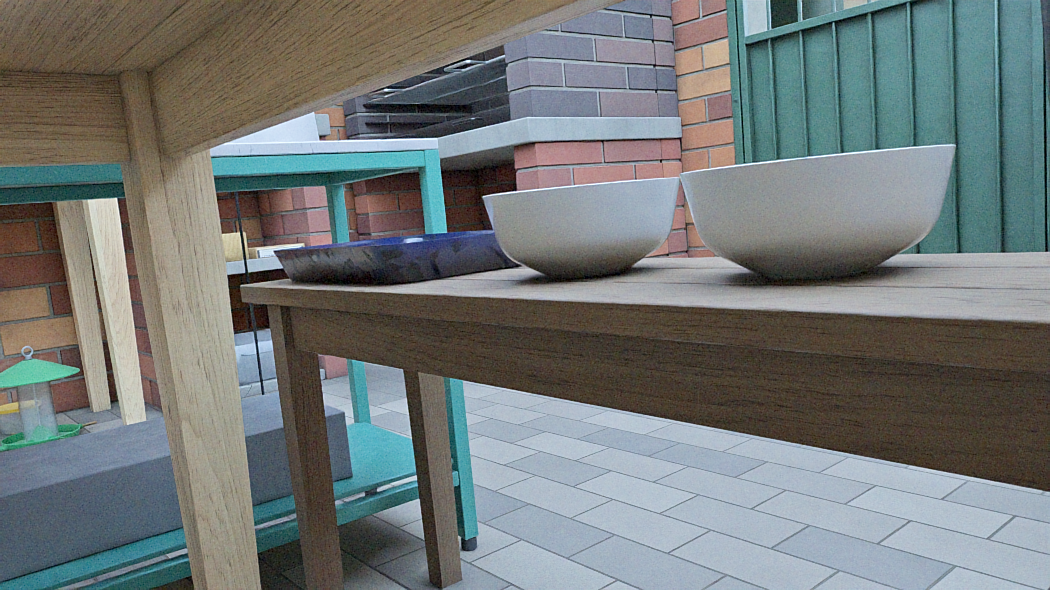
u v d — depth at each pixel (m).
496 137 2.357
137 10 0.574
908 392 0.384
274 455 1.098
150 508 1.005
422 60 0.421
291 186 1.388
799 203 0.454
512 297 0.563
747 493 1.356
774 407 0.444
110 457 1.028
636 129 2.528
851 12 2.183
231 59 0.619
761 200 0.465
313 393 0.975
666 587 1.057
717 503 1.324
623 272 0.670
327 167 1.061
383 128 3.116
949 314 0.337
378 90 3.096
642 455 1.606
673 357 0.495
